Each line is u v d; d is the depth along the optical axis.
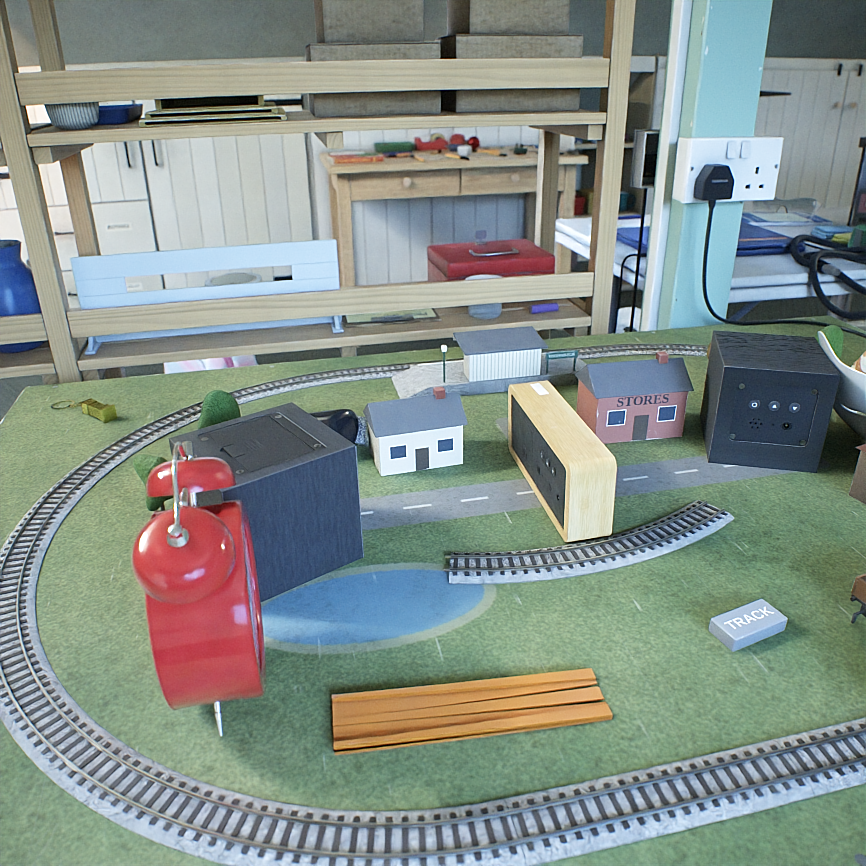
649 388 0.758
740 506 0.663
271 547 0.541
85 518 0.662
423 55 1.061
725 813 0.386
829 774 0.403
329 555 0.579
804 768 0.407
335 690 0.474
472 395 0.896
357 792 0.406
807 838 0.373
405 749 0.432
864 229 1.396
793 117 3.638
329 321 1.210
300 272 1.165
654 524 0.632
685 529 0.621
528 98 1.124
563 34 1.092
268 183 3.260
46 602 0.556
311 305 1.125
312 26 2.904
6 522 0.657
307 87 0.992
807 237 1.461
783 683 0.471
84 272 1.095
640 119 3.599
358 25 1.053
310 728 0.447
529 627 0.525
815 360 0.702
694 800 0.389
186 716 0.456
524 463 0.717
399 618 0.536
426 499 0.683
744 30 0.970
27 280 1.091
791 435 0.705
